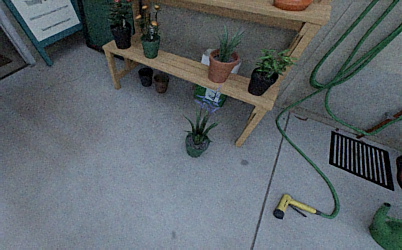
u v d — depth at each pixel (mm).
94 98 1368
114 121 1214
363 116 1006
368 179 912
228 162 998
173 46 1420
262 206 856
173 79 1493
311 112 1159
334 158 997
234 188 906
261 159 1005
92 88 1445
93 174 974
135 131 1155
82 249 759
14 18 1439
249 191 895
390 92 873
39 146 1100
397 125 947
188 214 835
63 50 1854
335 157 1001
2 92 1443
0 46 1946
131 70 1592
